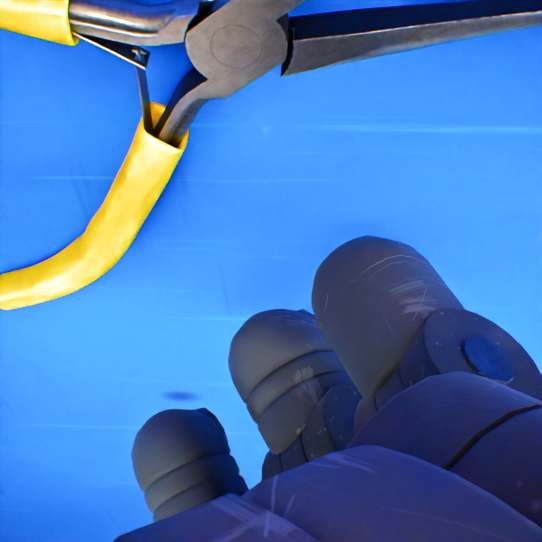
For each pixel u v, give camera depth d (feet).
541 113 0.403
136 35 0.350
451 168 0.439
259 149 0.438
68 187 0.472
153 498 0.419
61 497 0.898
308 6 0.362
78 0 0.344
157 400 0.685
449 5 0.343
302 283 0.535
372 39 0.343
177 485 0.412
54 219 0.497
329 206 0.471
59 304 0.574
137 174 0.415
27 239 0.515
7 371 0.662
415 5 0.348
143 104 0.387
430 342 0.293
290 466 0.379
